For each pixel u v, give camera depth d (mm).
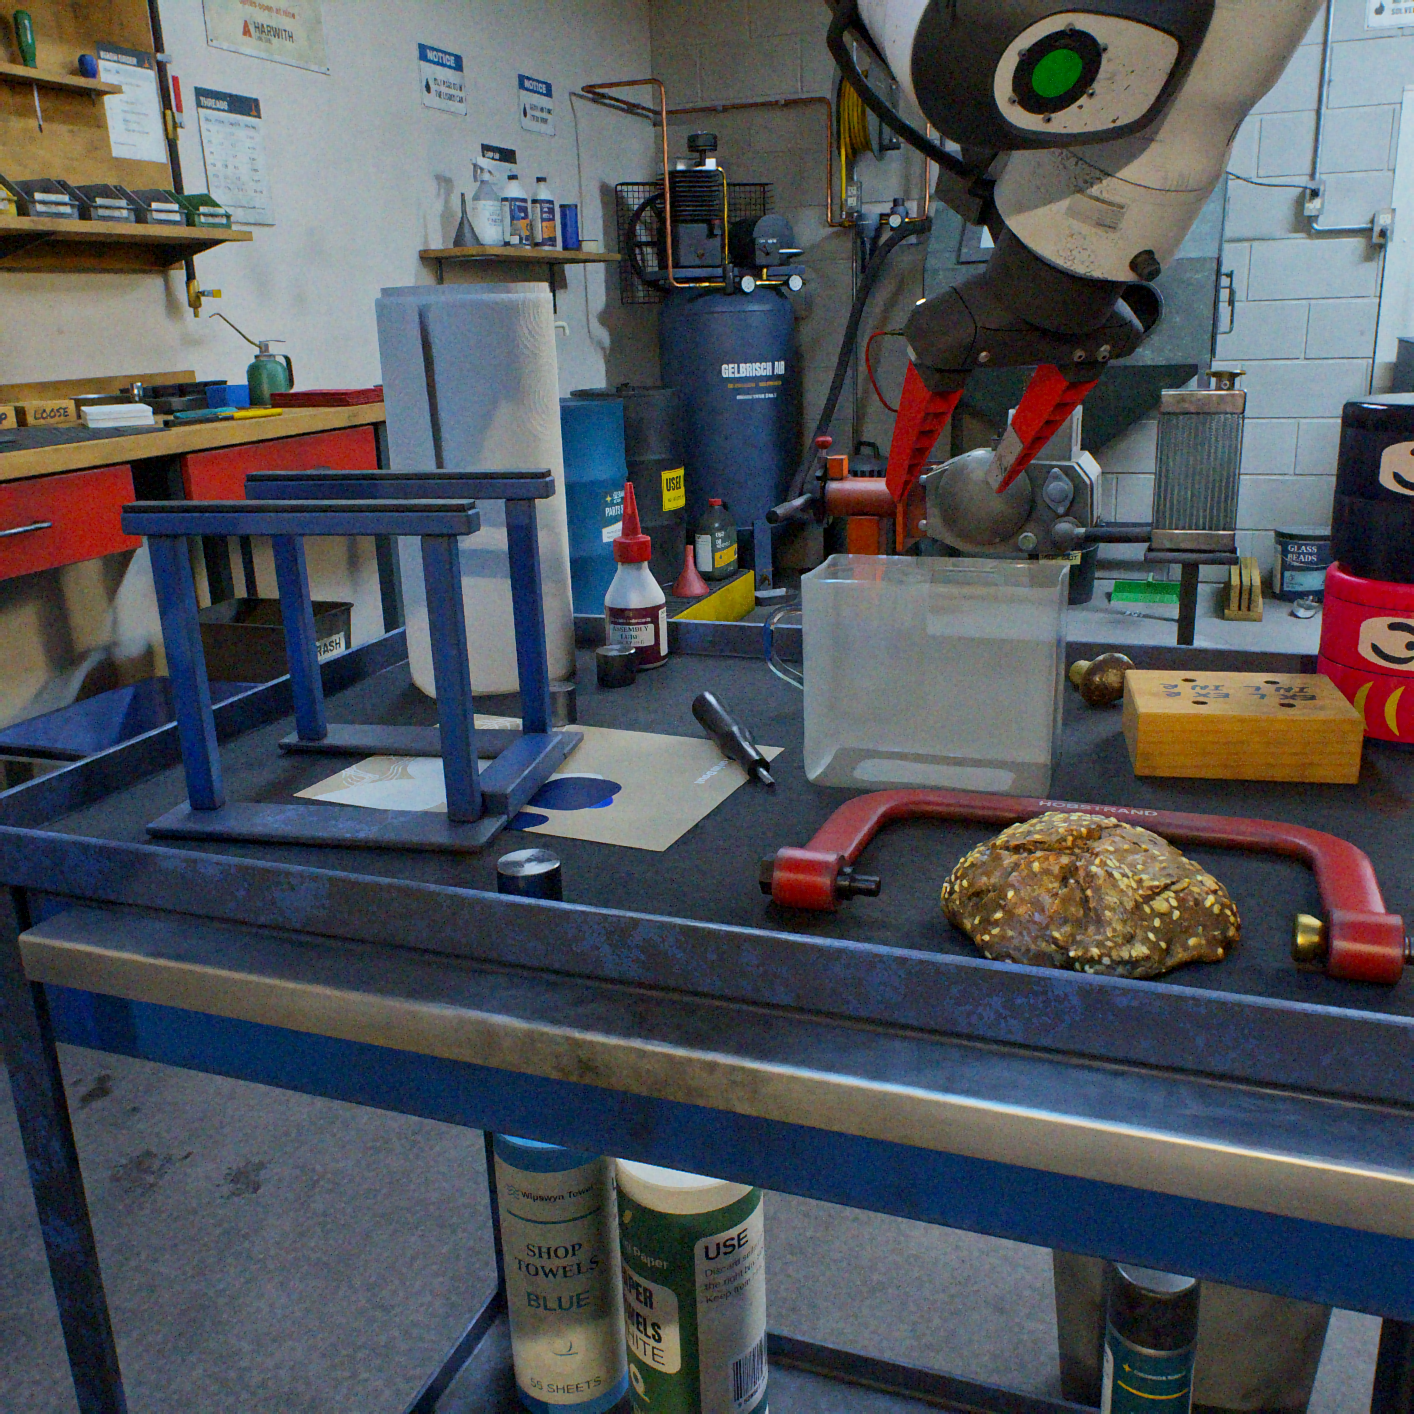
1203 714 717
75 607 2672
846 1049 503
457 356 869
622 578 977
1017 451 723
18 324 2499
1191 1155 444
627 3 4893
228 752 834
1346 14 4295
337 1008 563
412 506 634
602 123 4765
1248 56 496
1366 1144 436
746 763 748
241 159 3026
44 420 2366
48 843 639
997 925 532
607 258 4379
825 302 5145
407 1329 1432
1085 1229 505
